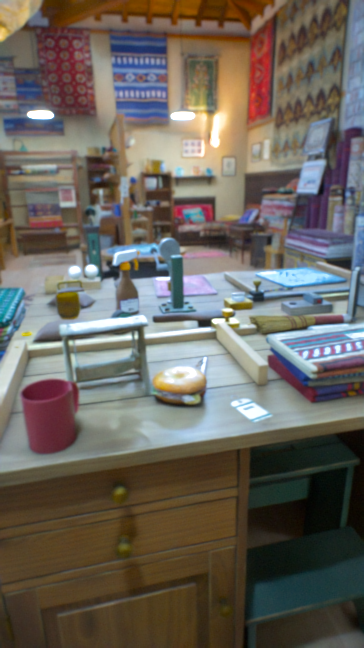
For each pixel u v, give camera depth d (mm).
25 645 765
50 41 7540
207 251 7966
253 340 1117
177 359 1009
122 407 793
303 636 1157
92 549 731
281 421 733
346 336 919
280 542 1177
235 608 862
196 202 9041
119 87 8013
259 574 1082
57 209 8213
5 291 1876
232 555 810
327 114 5407
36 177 7947
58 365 989
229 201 9242
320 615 1213
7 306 1671
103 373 829
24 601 732
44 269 6568
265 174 8065
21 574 714
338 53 5494
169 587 810
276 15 7110
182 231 8491
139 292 1738
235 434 698
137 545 750
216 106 8493
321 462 1142
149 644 840
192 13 7878
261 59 7752
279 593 1030
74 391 743
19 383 887
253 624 973
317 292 1592
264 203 6880
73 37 7599
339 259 4025
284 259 4841
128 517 727
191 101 8370
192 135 8632
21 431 722
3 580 709
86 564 738
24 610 739
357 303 1374
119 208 6621
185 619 840
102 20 7653
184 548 777
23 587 723
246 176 9020
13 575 711
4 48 7459
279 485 1327
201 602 843
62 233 7995
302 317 1199
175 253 1507
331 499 1262
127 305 1398
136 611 803
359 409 766
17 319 1685
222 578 824
